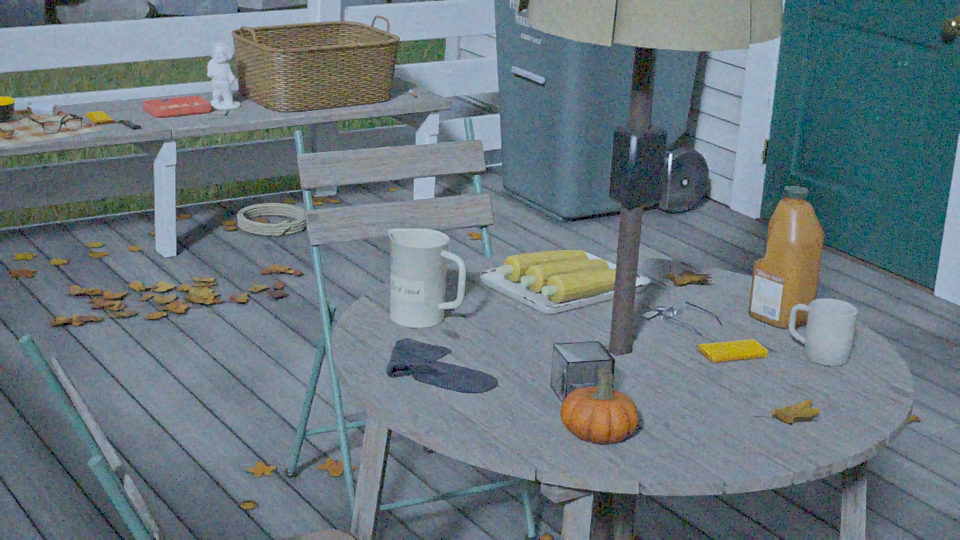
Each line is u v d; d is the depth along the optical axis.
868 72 5.318
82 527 3.480
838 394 2.589
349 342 2.692
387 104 5.433
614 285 2.690
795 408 2.505
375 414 2.459
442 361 2.635
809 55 5.549
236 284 4.952
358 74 5.348
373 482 2.897
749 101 5.803
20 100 5.160
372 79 5.387
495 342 2.725
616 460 2.320
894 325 4.907
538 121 5.690
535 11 2.452
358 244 5.373
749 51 5.765
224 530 3.499
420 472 3.809
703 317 2.889
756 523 3.665
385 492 3.705
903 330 4.870
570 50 5.421
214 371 4.312
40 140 4.786
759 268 2.856
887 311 5.020
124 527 3.488
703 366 2.672
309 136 5.803
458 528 3.562
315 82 5.260
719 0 2.339
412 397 2.493
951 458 4.032
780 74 5.667
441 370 2.585
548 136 5.654
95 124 4.998
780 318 2.844
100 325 4.579
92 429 2.087
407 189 6.019
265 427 4.000
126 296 4.806
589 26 2.361
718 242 5.592
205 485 3.692
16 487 3.635
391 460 3.862
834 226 5.547
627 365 2.659
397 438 3.979
